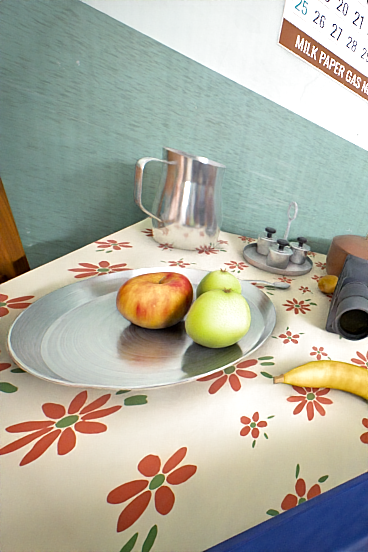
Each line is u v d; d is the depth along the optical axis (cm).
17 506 13.1
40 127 45.1
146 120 50.2
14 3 38.4
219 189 47.9
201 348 26.9
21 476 14.1
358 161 71.3
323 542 14.5
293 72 55.9
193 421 20.1
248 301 38.6
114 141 49.8
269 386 25.9
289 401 25.1
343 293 32.4
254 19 49.5
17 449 15.1
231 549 10.4
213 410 21.5
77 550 12.6
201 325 24.3
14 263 38.8
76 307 25.9
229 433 20.3
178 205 43.0
